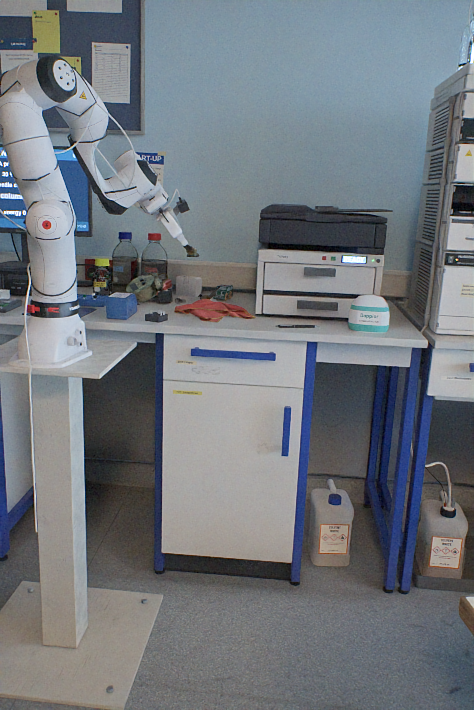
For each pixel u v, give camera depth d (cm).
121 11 238.7
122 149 252.7
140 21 239.4
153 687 171.3
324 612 205.1
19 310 205.8
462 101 178.6
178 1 237.8
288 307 207.5
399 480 204.6
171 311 214.6
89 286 258.5
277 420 199.2
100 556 231.3
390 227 251.7
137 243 261.4
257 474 204.3
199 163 251.6
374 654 187.1
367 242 200.7
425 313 200.8
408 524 208.7
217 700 167.8
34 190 155.4
